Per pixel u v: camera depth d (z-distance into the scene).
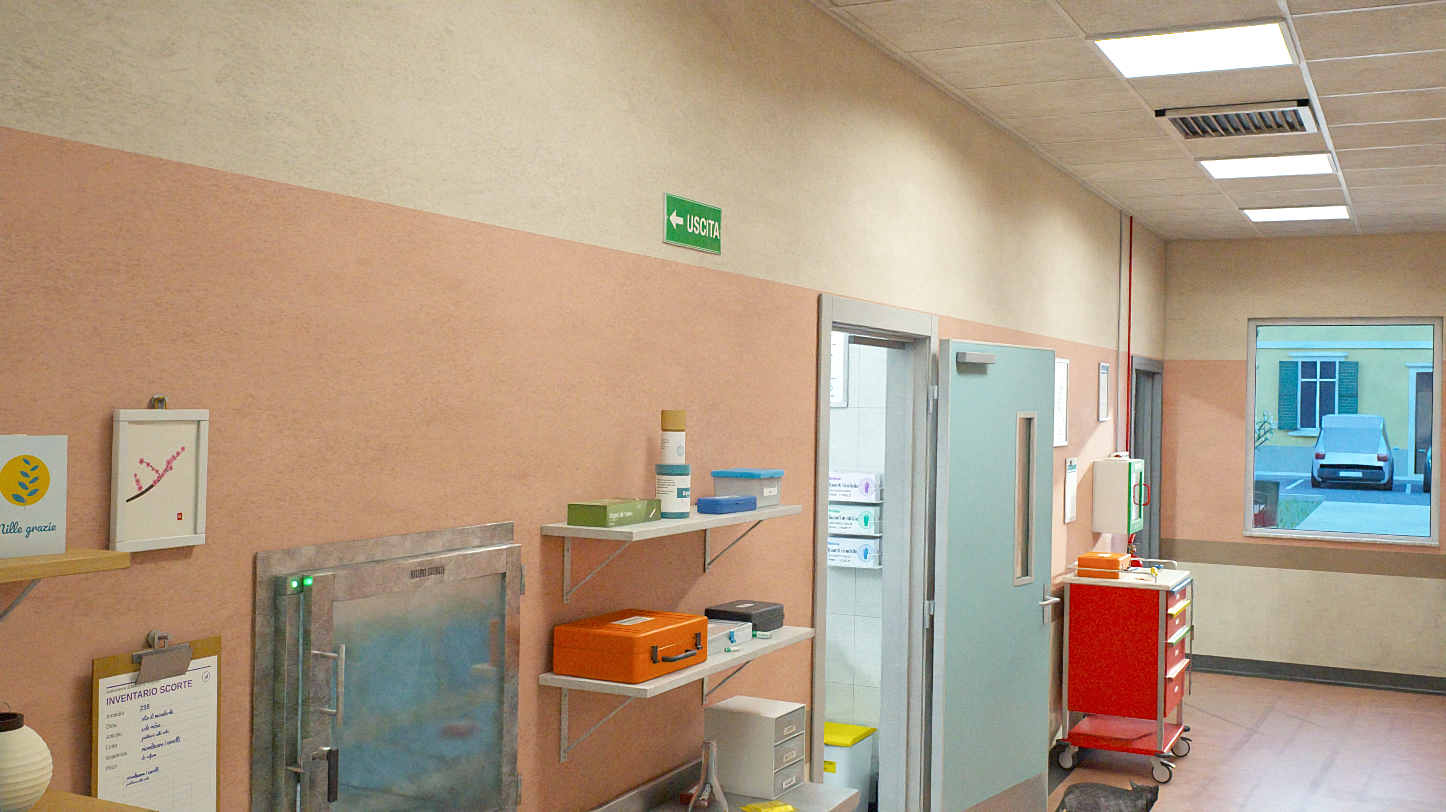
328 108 2.322
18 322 1.815
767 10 3.861
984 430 5.349
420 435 2.549
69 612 1.891
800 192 4.086
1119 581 6.864
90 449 1.917
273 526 2.225
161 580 2.029
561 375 2.964
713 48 3.572
